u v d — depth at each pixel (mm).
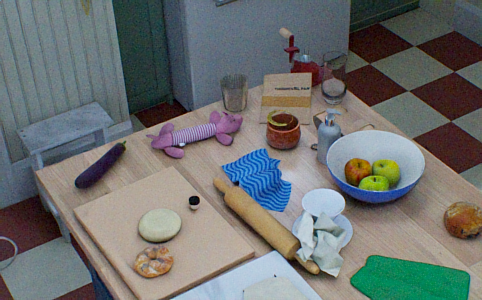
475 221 1987
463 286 1885
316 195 2030
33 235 3406
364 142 2206
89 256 2040
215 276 1949
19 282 3204
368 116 2410
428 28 4538
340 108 2447
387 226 2052
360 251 1990
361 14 4412
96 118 3343
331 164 2145
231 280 1910
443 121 3877
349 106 2452
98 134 3439
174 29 3733
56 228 3432
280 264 1942
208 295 1877
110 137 3656
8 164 3438
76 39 3308
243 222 2087
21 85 3290
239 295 1873
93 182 2197
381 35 4503
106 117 3345
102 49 3399
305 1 3877
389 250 1988
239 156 2293
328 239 1950
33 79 3303
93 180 2195
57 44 3275
